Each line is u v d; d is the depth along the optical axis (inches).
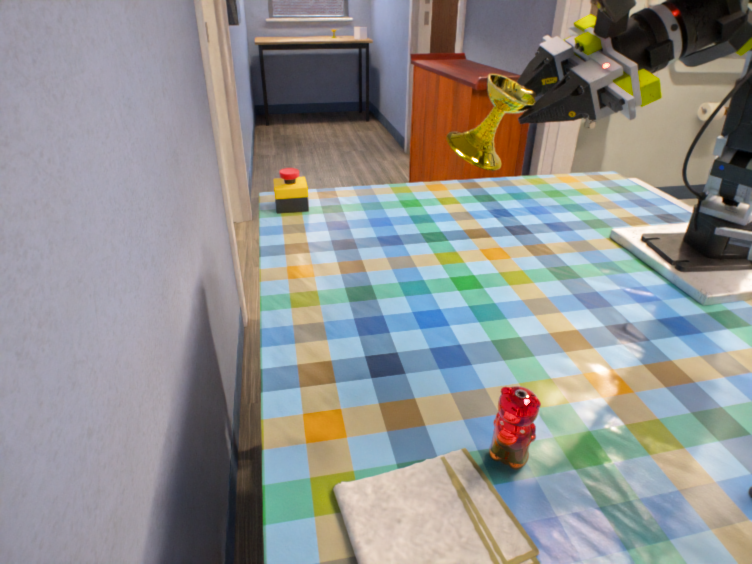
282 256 34.42
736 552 16.34
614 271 32.97
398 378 23.84
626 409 22.12
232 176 108.14
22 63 15.74
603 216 40.94
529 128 82.15
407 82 151.09
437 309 28.94
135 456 23.20
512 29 84.36
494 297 30.10
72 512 16.37
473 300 29.79
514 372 24.26
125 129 26.38
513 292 30.60
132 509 22.03
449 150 82.10
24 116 15.64
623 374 24.15
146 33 32.61
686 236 34.20
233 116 102.34
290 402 22.41
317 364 24.67
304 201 40.69
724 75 113.31
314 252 34.97
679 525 17.24
